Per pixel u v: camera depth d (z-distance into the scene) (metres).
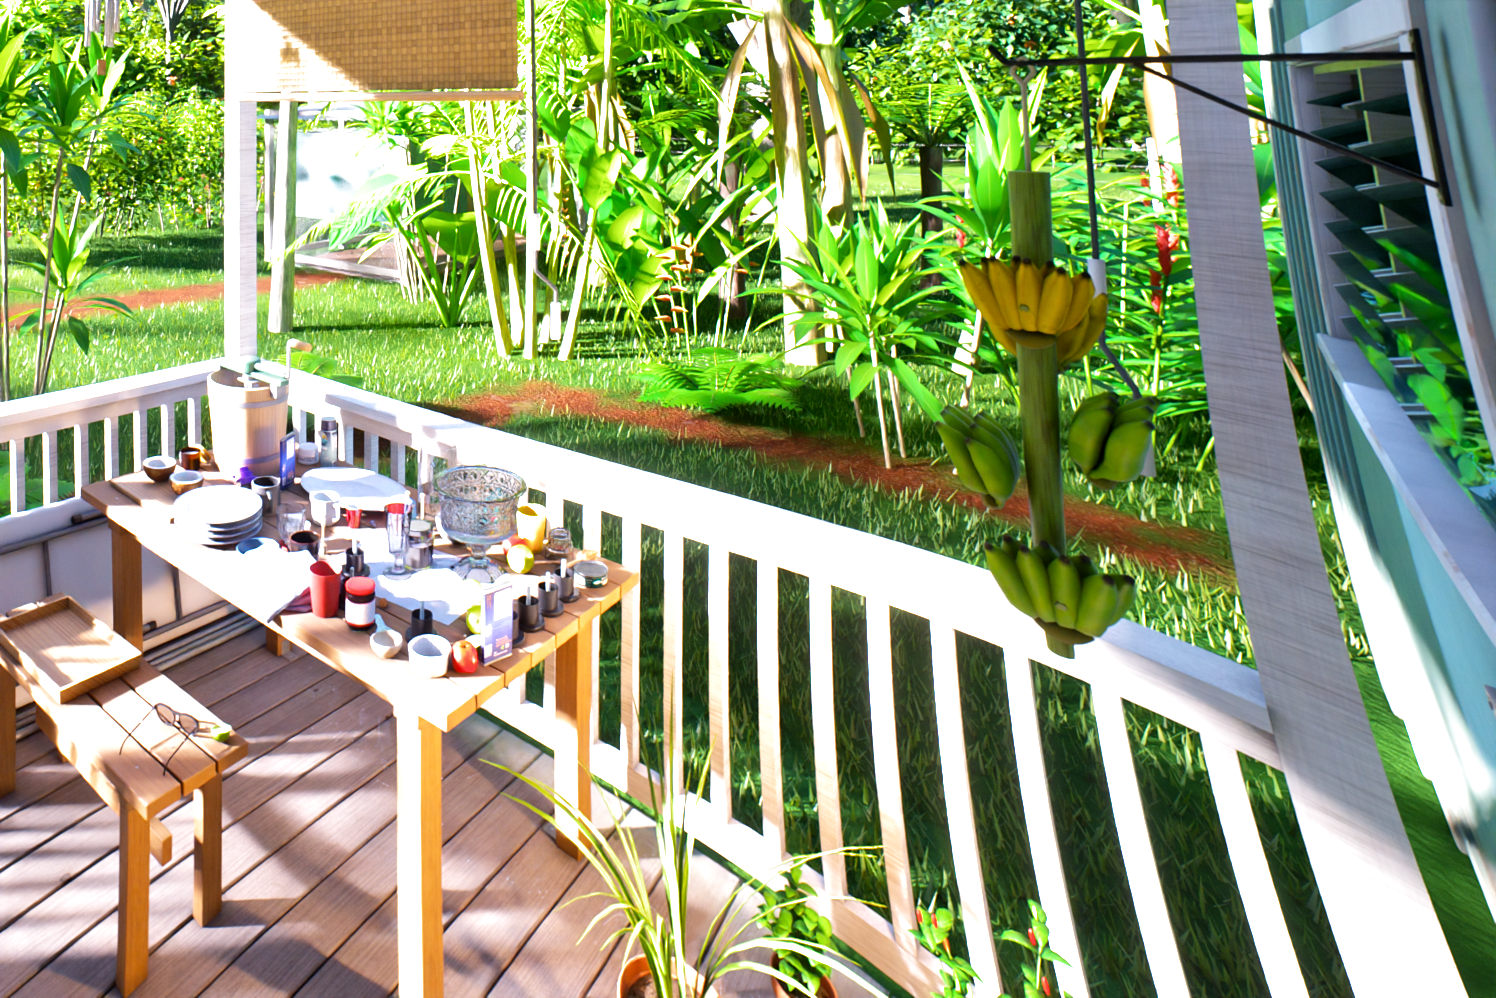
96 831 2.245
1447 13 0.904
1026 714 1.686
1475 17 0.724
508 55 2.627
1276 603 1.457
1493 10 0.717
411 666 1.832
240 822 2.278
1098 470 1.073
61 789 2.385
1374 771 1.405
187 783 1.882
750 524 2.058
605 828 2.252
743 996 1.864
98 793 2.178
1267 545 1.463
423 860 1.761
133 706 2.128
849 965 1.936
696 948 1.950
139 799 1.828
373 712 2.728
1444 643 1.731
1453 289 0.975
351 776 2.446
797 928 1.785
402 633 1.973
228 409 2.896
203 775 1.913
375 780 2.431
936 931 1.580
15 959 1.921
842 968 1.464
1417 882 1.390
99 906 2.036
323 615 2.039
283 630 2.042
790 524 2.035
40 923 1.997
